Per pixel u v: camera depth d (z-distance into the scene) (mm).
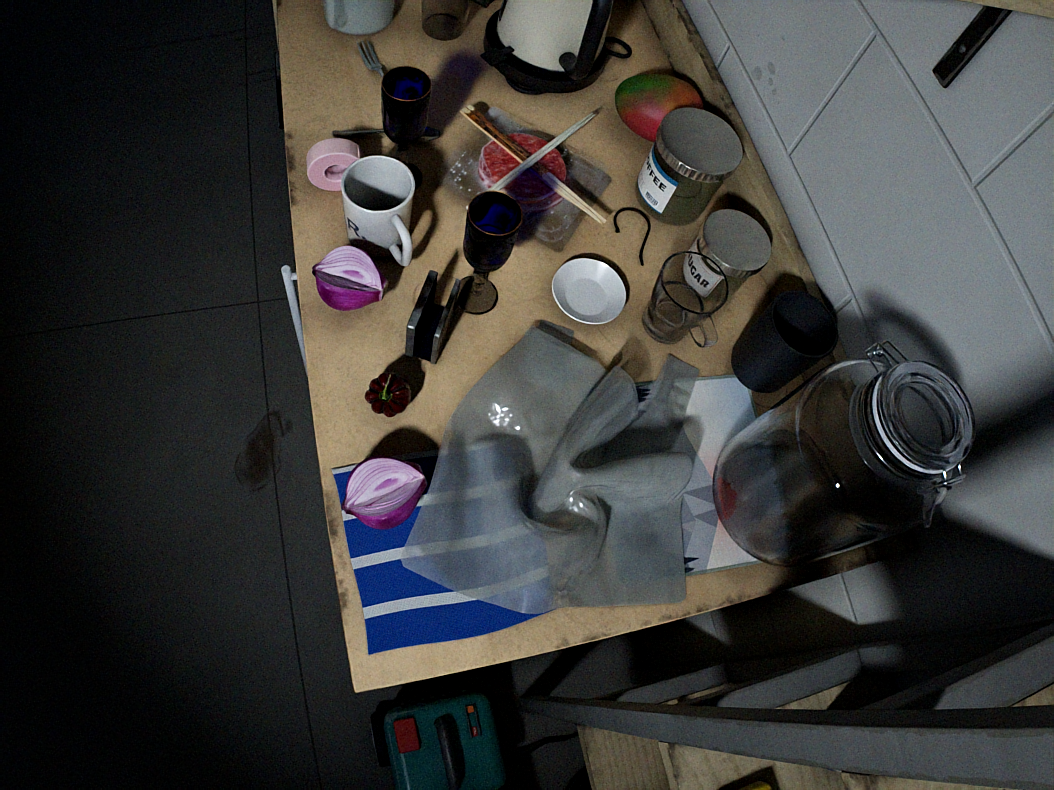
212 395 1626
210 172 1872
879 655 727
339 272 749
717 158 818
